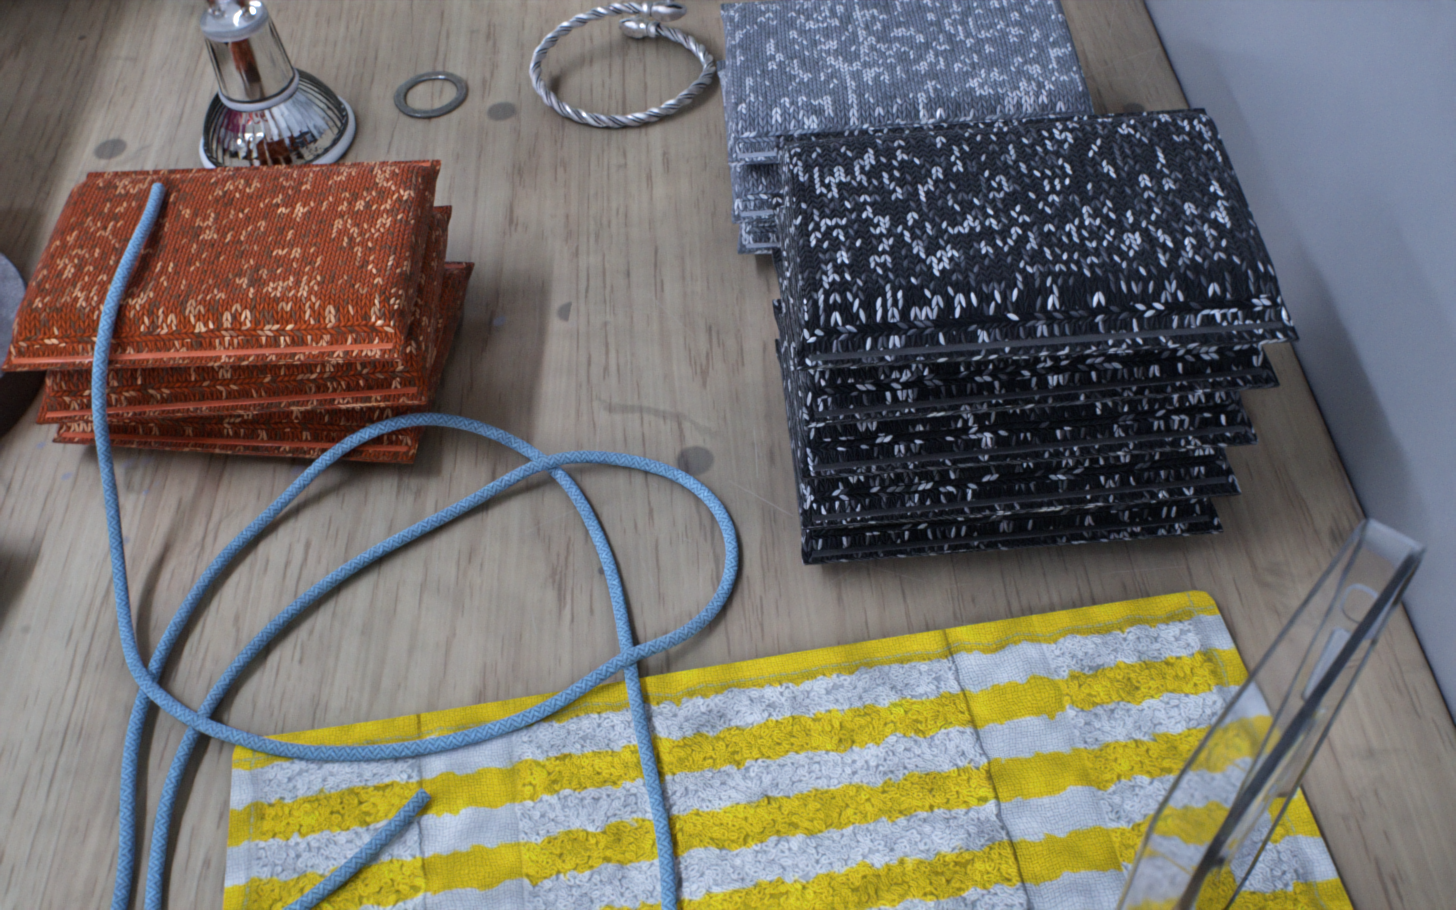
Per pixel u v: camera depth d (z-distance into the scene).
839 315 0.348
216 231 0.442
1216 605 0.406
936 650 0.397
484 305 0.502
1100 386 0.364
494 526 0.440
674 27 0.602
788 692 0.392
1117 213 0.361
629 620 0.415
